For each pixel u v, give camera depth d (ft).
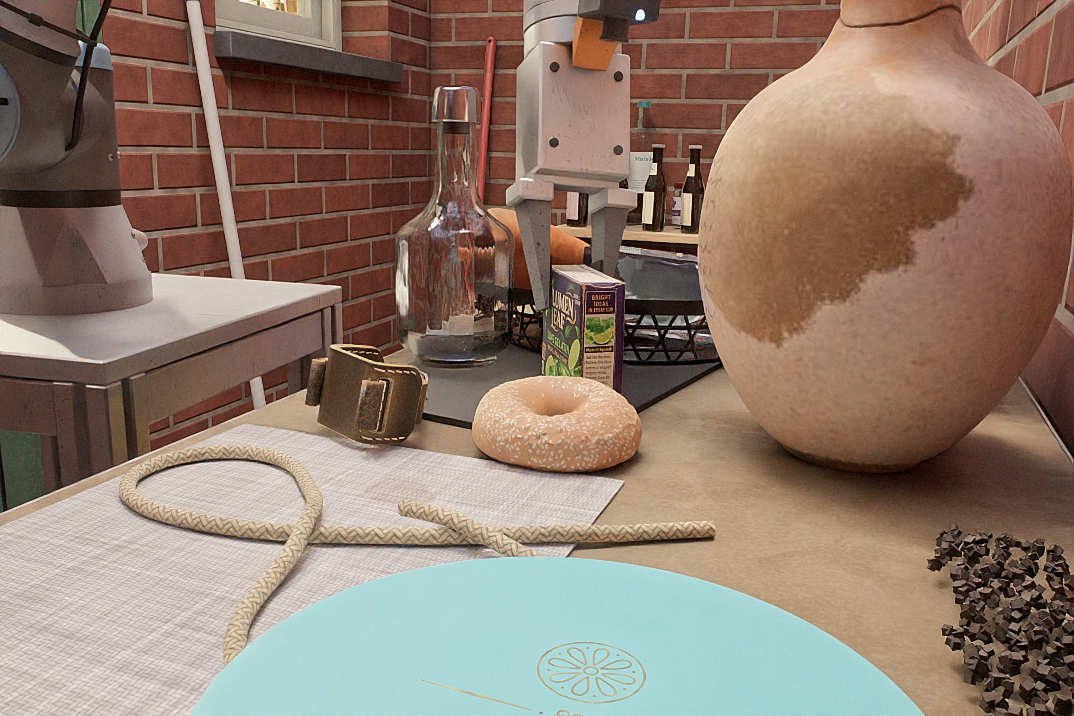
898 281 1.222
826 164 1.245
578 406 1.535
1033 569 1.052
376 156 7.830
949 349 1.253
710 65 7.723
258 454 1.407
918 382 1.281
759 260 1.321
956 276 1.213
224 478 1.343
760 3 7.487
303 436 1.543
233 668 0.512
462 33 8.416
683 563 1.119
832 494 1.360
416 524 1.200
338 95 7.186
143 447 1.996
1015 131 1.223
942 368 1.269
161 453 1.455
